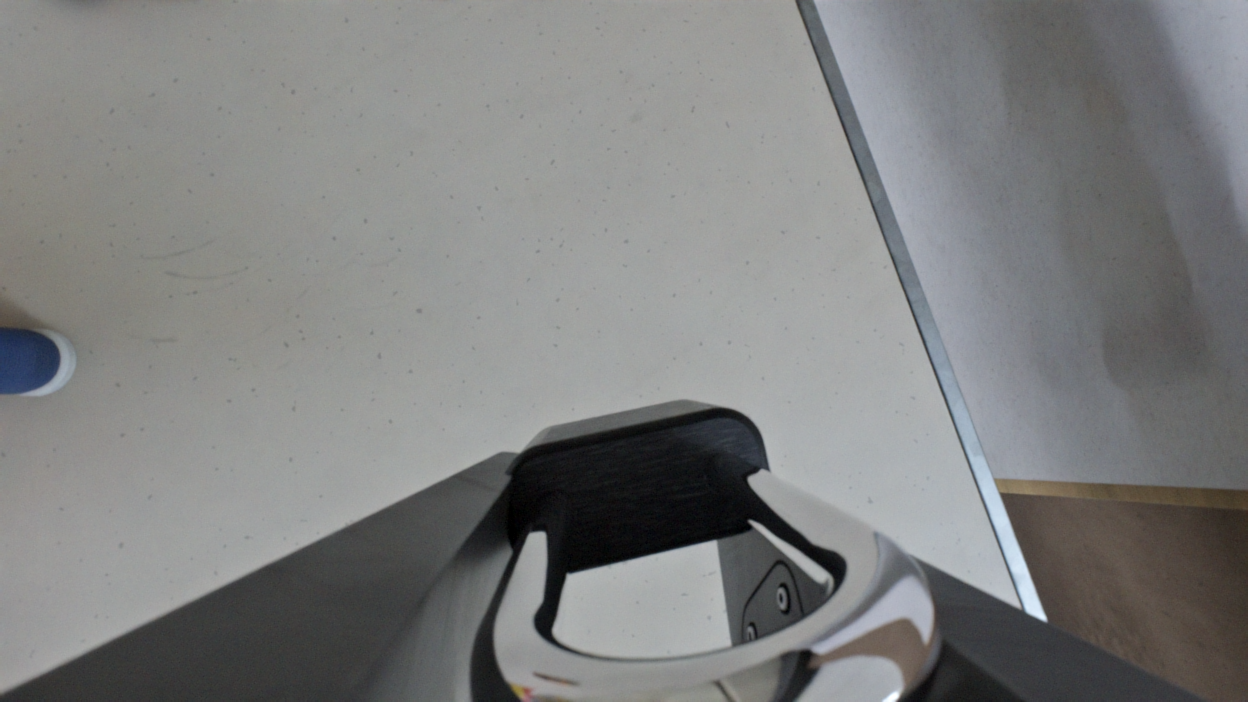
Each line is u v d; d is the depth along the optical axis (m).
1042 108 0.532
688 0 0.265
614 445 0.088
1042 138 0.539
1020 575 0.251
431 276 0.237
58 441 0.215
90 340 0.220
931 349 0.259
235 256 0.230
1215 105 0.433
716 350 0.247
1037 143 0.543
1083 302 0.544
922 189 0.657
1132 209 0.493
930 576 0.058
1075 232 0.535
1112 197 0.503
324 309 0.231
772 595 0.077
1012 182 0.571
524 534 0.064
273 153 0.236
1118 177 0.496
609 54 0.258
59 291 0.221
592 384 0.240
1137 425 0.531
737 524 0.089
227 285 0.228
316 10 0.245
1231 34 0.417
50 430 0.215
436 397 0.232
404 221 0.239
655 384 0.243
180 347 0.223
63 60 0.231
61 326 0.220
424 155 0.243
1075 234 0.535
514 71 0.252
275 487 0.221
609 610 0.230
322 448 0.225
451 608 0.051
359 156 0.240
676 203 0.253
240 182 0.233
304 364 0.228
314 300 0.231
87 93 0.231
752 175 0.259
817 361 0.252
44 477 0.213
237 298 0.228
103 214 0.226
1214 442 0.485
